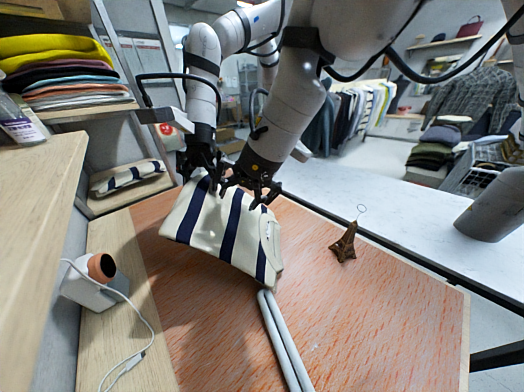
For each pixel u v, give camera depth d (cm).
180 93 113.4
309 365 26.9
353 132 231.4
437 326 30.0
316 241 47.7
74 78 51.6
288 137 20.8
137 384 26.6
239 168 28.6
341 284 37.2
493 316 91.8
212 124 36.3
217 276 40.8
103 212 67.0
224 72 507.9
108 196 74.4
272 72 60.8
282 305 34.5
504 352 38.1
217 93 30.6
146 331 32.5
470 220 44.9
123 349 30.4
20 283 8.9
